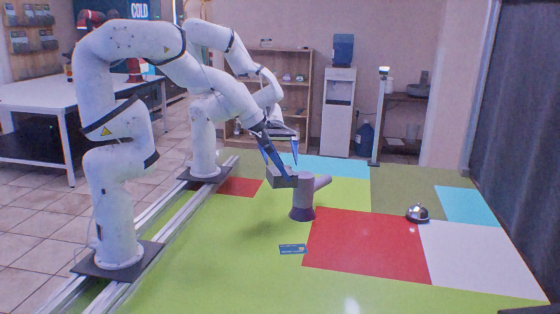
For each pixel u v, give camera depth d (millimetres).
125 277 969
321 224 1334
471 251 1200
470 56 2877
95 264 1015
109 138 941
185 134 5010
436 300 987
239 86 1087
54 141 3905
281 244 1210
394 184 1669
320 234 1273
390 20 4092
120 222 977
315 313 934
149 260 1039
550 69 1144
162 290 996
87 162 912
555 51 1122
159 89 5957
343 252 1180
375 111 4434
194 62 1038
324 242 1229
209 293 991
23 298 2101
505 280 1068
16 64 4322
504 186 1404
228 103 1082
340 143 4264
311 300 977
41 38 4587
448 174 1791
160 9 5837
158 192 3393
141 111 958
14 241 2614
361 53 4258
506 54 1496
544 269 1052
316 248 1196
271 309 943
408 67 4211
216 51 4559
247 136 4704
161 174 3767
